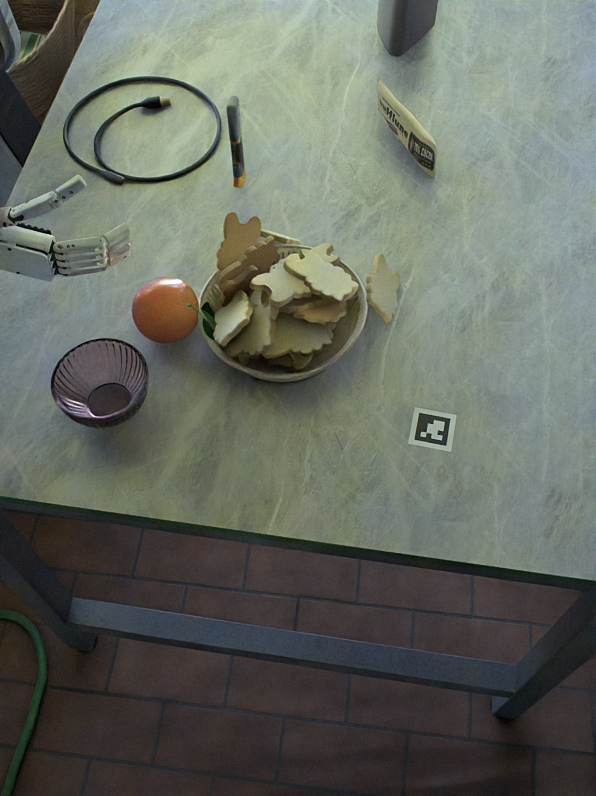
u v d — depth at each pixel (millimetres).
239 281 952
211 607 1641
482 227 1085
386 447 919
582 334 993
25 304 1032
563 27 1301
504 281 1037
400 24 1221
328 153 1161
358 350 987
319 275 951
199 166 1153
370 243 1074
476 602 1637
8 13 1297
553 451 912
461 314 1012
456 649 1590
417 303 1022
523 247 1066
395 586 1657
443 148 1163
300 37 1298
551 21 1309
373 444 921
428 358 979
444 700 1541
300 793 1464
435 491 890
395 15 1212
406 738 1508
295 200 1116
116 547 1710
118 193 1129
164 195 1125
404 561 901
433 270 1048
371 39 1293
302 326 953
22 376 976
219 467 909
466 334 996
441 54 1271
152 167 1153
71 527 1735
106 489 898
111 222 1101
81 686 1566
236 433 931
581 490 887
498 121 1190
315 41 1292
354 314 992
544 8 1327
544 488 889
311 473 904
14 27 1320
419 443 920
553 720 1519
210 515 880
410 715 1529
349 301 973
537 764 1481
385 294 996
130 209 1113
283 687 1559
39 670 1569
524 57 1264
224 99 1225
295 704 1543
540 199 1109
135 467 911
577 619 1032
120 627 1400
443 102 1213
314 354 967
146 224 1098
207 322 962
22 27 2593
